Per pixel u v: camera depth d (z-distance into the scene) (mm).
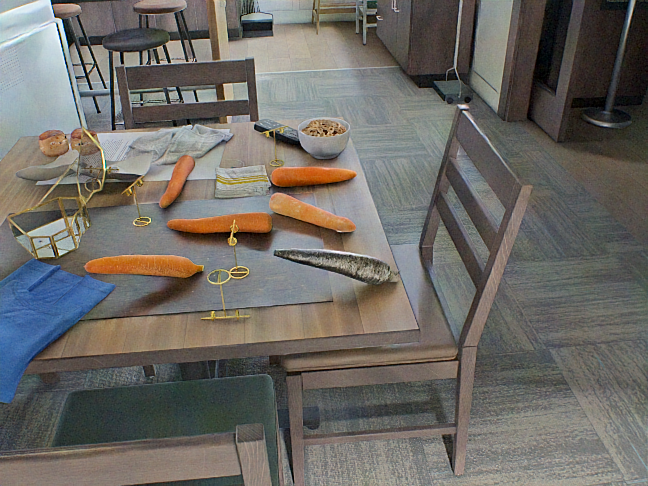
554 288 2161
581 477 1487
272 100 3957
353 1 5884
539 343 1915
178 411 1111
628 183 2857
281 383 1791
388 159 3132
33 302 946
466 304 2094
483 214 1205
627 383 1755
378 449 1580
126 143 1506
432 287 1426
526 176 2937
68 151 1472
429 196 2777
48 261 1052
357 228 1132
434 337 1273
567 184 2857
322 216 1117
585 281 2193
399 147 3262
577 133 3396
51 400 1743
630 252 2349
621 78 3663
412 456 1558
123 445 588
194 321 909
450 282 2206
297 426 1336
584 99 3726
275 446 1053
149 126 3606
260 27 5654
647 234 2461
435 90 4010
